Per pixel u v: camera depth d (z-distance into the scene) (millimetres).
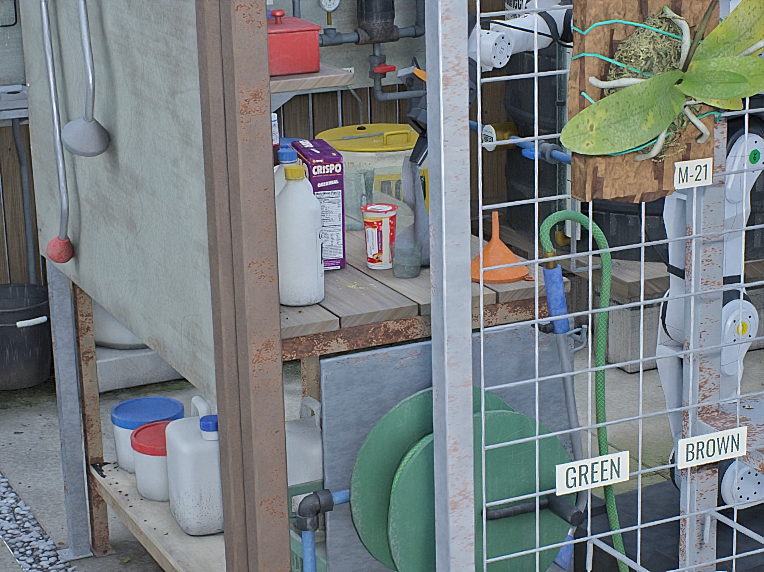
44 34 3684
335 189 3354
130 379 5406
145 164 3293
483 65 3454
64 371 4156
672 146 1478
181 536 3839
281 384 2579
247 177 2481
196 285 3128
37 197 4049
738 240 3756
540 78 5545
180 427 3863
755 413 2161
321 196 3351
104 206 3574
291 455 3820
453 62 1408
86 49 3389
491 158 6449
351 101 6166
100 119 3513
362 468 3114
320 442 3771
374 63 5884
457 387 1481
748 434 2097
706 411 2149
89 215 3682
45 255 4059
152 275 3351
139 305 3454
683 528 2207
